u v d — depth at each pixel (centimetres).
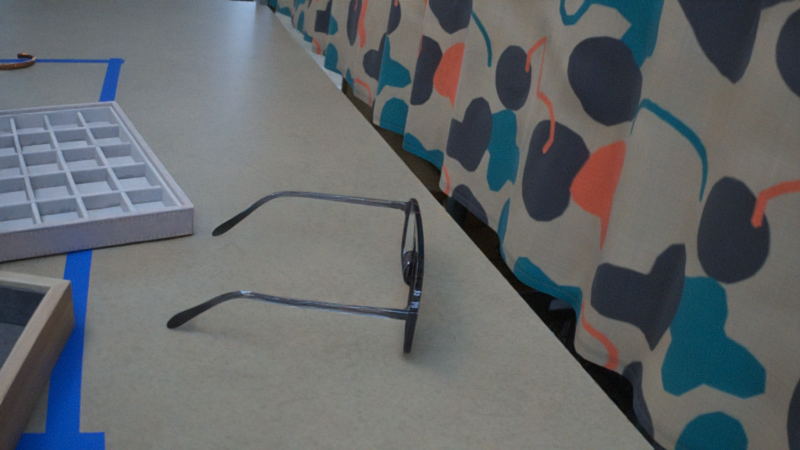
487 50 56.4
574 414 37.2
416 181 64.2
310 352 38.2
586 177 45.5
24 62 76.8
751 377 31.7
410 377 37.8
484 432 34.7
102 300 38.5
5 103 64.7
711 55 34.0
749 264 30.9
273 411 33.2
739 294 31.4
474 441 33.9
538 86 48.8
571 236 47.1
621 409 180.6
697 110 35.2
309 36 111.6
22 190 47.3
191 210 46.6
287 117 74.8
